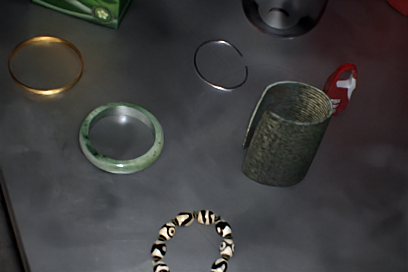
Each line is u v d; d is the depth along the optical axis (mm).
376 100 700
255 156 596
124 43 694
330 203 620
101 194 591
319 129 565
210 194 607
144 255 564
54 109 635
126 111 638
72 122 629
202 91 673
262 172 607
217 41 712
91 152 599
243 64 702
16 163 596
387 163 656
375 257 595
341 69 631
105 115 636
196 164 623
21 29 685
